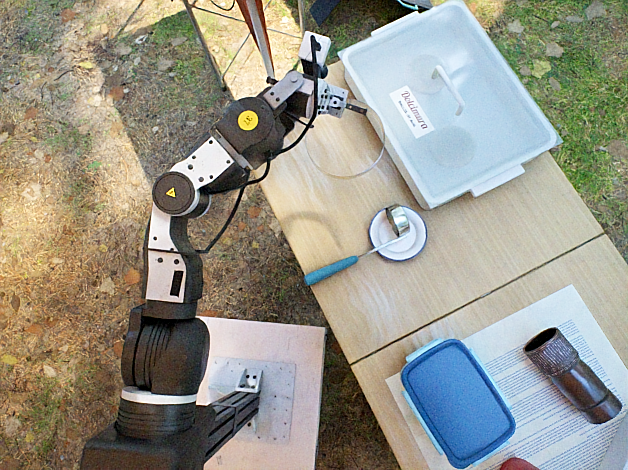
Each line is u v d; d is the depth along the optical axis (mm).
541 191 942
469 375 799
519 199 940
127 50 2093
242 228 1851
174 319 587
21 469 1670
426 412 788
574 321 874
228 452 1205
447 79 884
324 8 2033
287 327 1278
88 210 1910
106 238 1874
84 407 1711
